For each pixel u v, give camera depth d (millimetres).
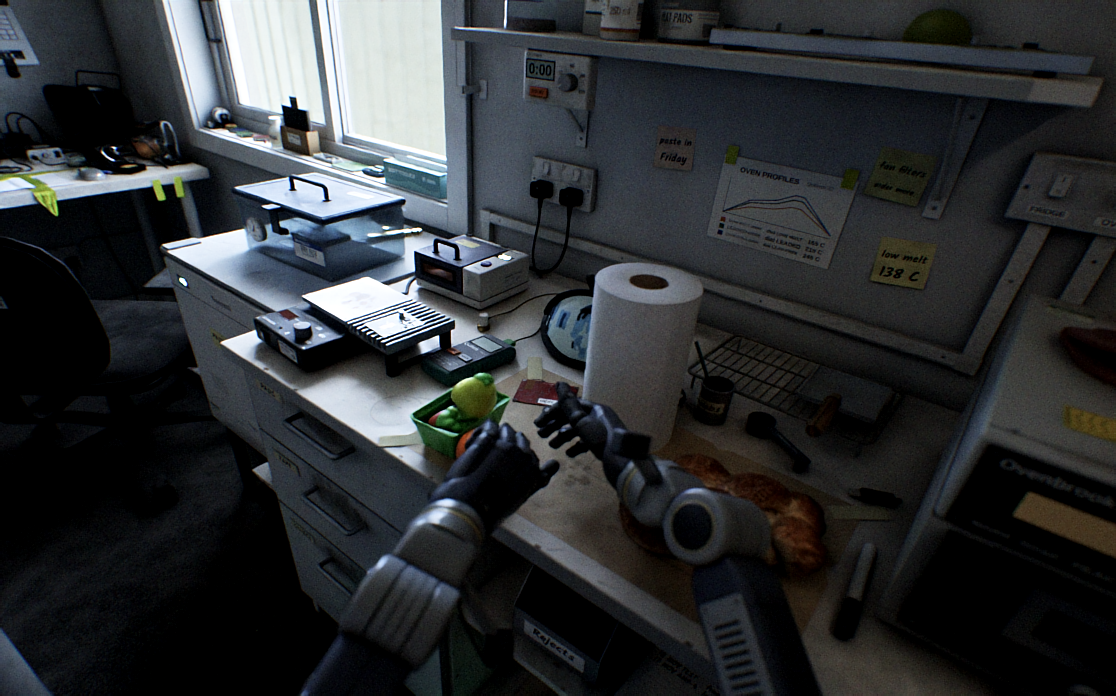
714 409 829
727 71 939
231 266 1240
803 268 989
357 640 416
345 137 1807
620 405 739
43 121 2175
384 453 768
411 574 443
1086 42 687
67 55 2155
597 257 1240
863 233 912
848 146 877
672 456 781
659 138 1052
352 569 1085
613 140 1110
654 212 1117
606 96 1083
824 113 879
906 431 860
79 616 1359
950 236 844
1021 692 512
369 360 950
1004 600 471
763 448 808
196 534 1579
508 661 507
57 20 2099
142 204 2413
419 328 919
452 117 1308
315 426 928
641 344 687
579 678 860
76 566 1474
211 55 2007
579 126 1123
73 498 1666
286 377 895
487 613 510
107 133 2135
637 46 784
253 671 1271
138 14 2018
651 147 1069
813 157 912
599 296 696
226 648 1312
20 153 2057
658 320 669
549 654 886
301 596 1434
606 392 740
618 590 598
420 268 1165
